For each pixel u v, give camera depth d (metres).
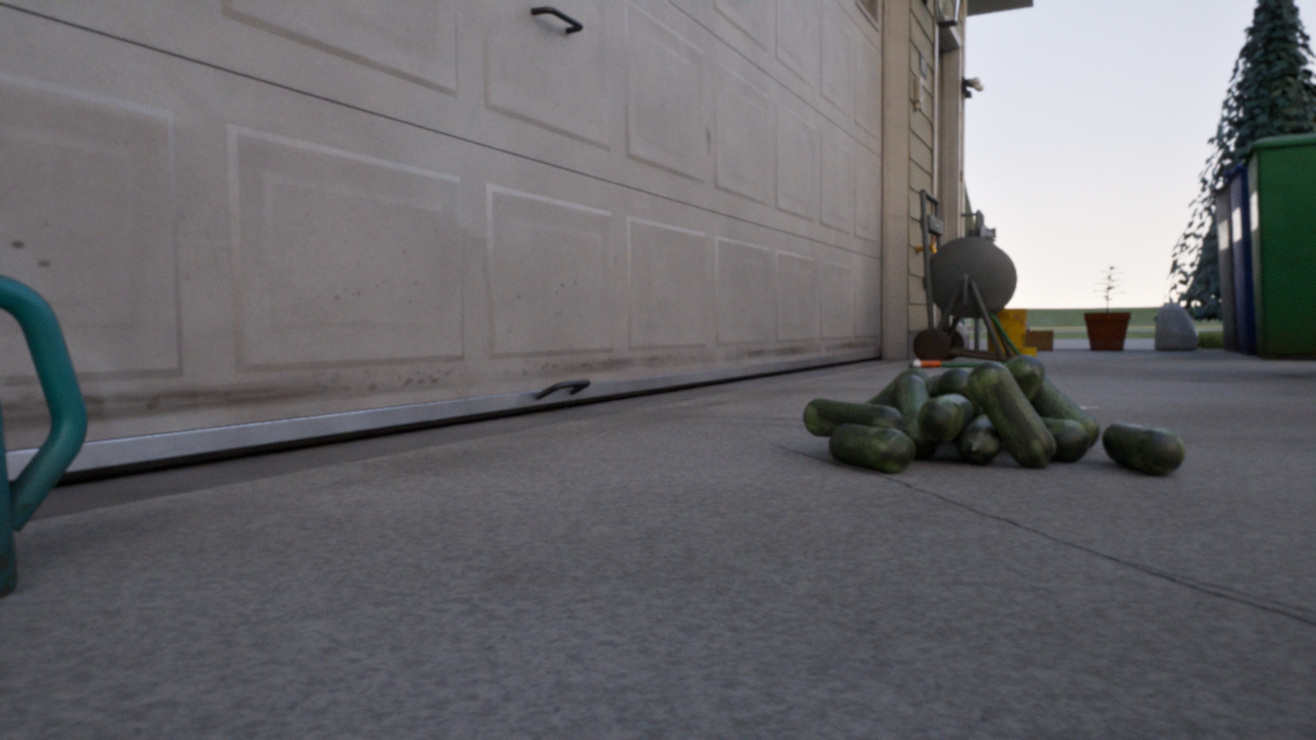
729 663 0.502
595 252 2.210
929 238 5.567
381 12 1.554
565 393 2.102
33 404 1.065
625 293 2.359
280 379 1.377
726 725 0.425
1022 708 0.442
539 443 1.480
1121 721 0.427
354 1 1.499
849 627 0.561
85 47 1.115
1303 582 0.654
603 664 0.503
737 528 0.839
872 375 3.434
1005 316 5.150
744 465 1.222
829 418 1.274
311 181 1.423
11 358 1.039
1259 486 1.036
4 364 1.033
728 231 2.997
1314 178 4.260
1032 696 0.456
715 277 2.900
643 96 2.428
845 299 4.339
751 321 3.191
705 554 0.744
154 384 1.197
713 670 0.492
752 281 3.195
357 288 1.510
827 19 4.006
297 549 0.777
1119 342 6.249
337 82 1.472
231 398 1.301
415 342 1.638
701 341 2.794
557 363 2.070
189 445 1.243
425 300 1.660
